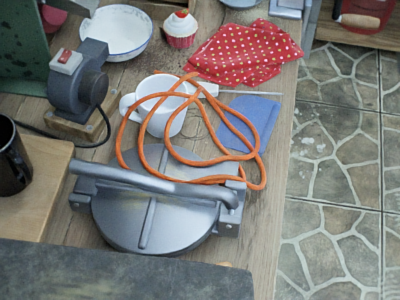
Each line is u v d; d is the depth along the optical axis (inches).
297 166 77.29
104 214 32.31
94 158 36.68
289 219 72.40
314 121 82.05
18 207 33.38
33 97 39.65
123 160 34.55
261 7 45.96
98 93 35.38
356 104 84.23
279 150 37.43
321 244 70.39
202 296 24.56
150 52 42.53
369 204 73.98
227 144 37.48
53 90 34.33
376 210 73.46
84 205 32.79
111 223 31.97
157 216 32.11
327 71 88.10
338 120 82.29
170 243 31.36
